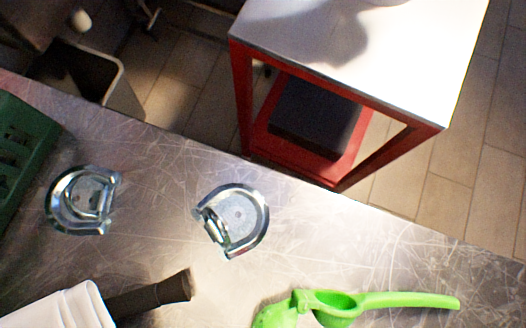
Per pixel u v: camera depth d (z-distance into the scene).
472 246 0.432
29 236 0.407
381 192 1.347
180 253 0.411
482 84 1.505
